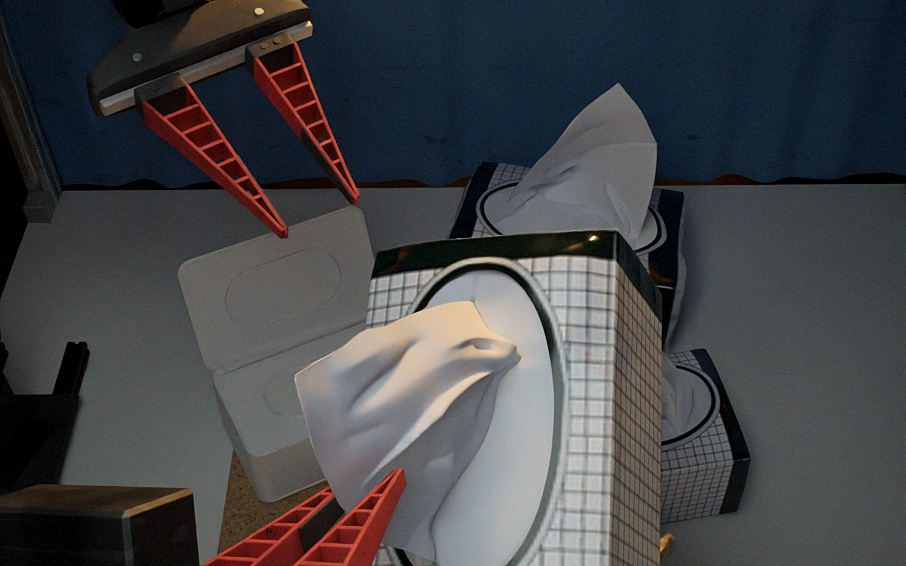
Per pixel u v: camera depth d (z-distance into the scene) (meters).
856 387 1.187
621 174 1.142
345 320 1.156
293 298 1.127
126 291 1.288
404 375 0.534
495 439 0.609
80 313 1.265
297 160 1.395
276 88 0.713
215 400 1.181
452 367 0.560
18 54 1.272
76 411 1.172
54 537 0.344
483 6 1.233
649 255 1.150
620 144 1.122
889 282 1.289
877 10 1.235
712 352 1.220
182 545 0.352
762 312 1.259
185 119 0.698
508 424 0.611
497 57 1.275
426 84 1.298
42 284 1.296
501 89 1.307
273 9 0.737
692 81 1.302
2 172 2.577
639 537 0.633
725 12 1.233
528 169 1.250
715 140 1.362
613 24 1.238
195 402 1.179
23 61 1.280
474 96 1.326
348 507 0.516
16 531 0.350
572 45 1.262
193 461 1.129
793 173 1.409
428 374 0.546
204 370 1.208
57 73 1.290
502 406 0.614
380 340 0.525
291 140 1.373
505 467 0.603
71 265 1.316
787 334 1.237
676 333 1.239
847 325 1.245
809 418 1.160
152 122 0.698
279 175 1.406
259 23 0.729
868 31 1.254
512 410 0.613
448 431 0.557
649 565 0.646
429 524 0.601
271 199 1.391
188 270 1.071
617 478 0.600
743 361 1.212
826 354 1.217
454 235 1.182
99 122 1.340
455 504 0.603
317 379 0.485
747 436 1.145
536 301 0.629
